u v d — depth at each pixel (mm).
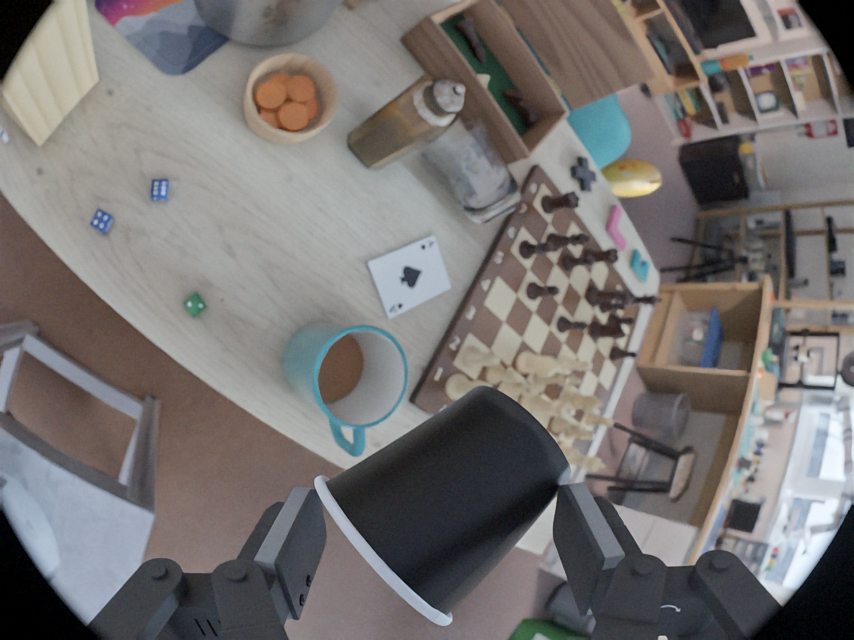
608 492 2064
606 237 675
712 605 51
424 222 467
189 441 947
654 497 2056
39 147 235
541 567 1754
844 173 1906
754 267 2302
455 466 103
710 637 53
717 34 1733
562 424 561
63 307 760
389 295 439
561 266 580
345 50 409
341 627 1155
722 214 2583
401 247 450
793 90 1651
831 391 1347
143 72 289
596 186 663
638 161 1780
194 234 331
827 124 1739
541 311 555
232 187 350
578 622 1602
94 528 327
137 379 877
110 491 355
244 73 348
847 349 1517
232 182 349
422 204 465
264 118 354
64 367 663
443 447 108
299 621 1071
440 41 417
